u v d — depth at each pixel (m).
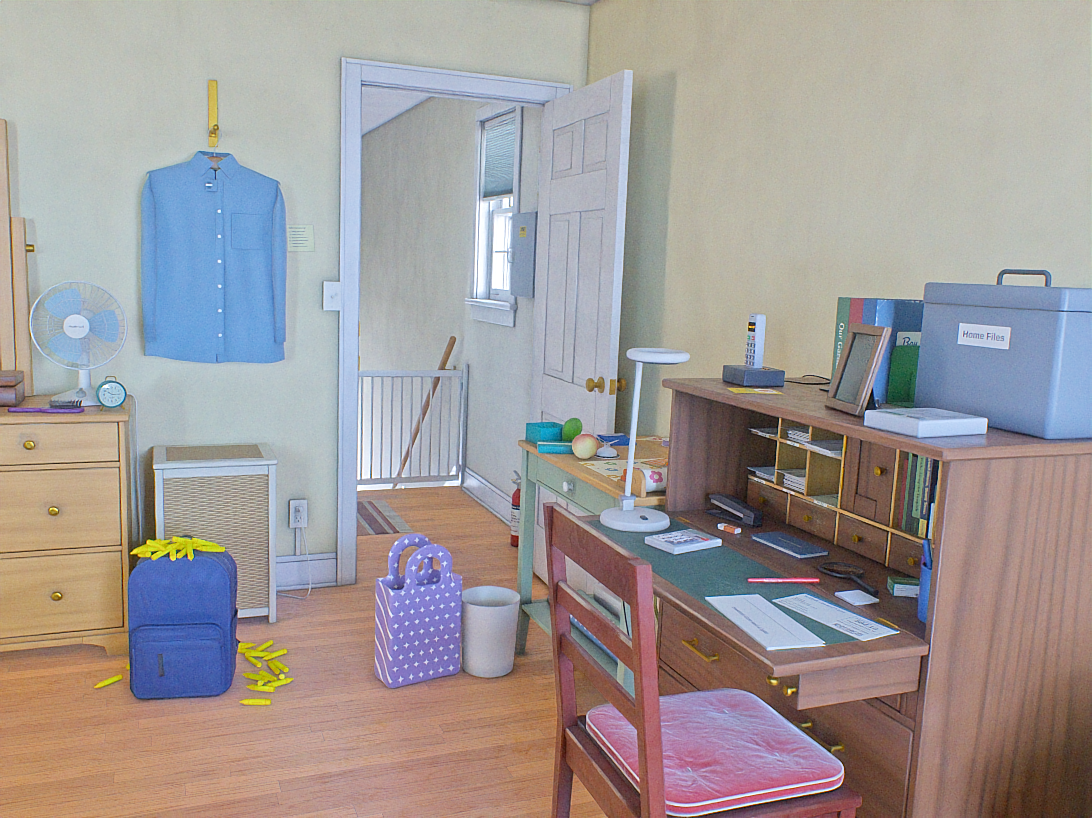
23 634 3.076
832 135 2.582
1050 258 1.960
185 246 3.427
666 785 1.601
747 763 1.671
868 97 2.450
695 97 3.231
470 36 3.830
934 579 1.595
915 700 1.642
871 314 2.044
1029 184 2.003
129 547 3.299
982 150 2.116
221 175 3.440
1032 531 1.653
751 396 2.105
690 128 3.265
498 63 3.889
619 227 3.325
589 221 3.554
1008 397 1.737
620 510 2.330
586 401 3.597
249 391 3.722
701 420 2.427
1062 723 1.760
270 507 3.454
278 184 3.644
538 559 4.129
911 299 2.221
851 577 1.932
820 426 1.823
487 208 5.422
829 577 1.944
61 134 3.349
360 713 2.847
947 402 1.872
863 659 1.556
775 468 2.393
